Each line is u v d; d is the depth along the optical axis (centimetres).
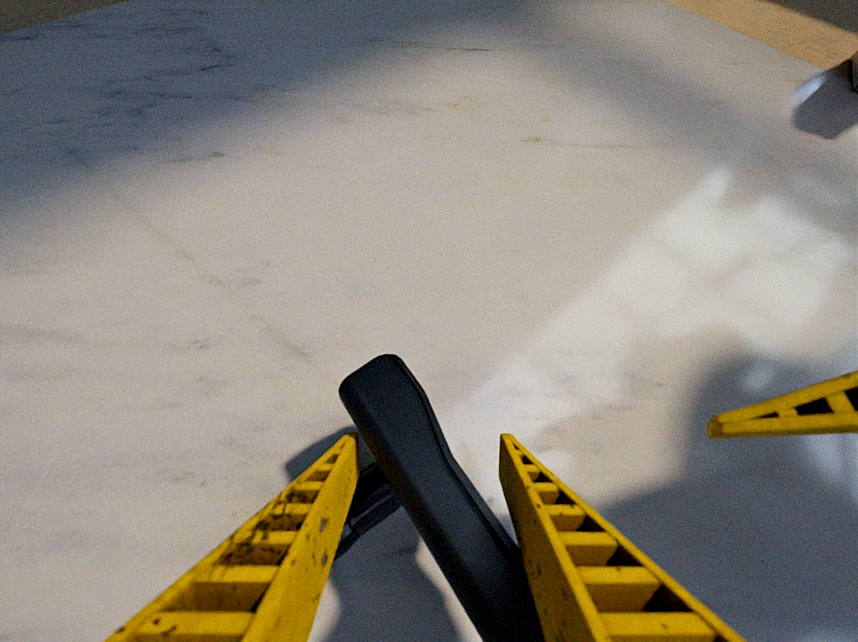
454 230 21.4
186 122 25.5
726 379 17.3
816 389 6.4
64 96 26.5
